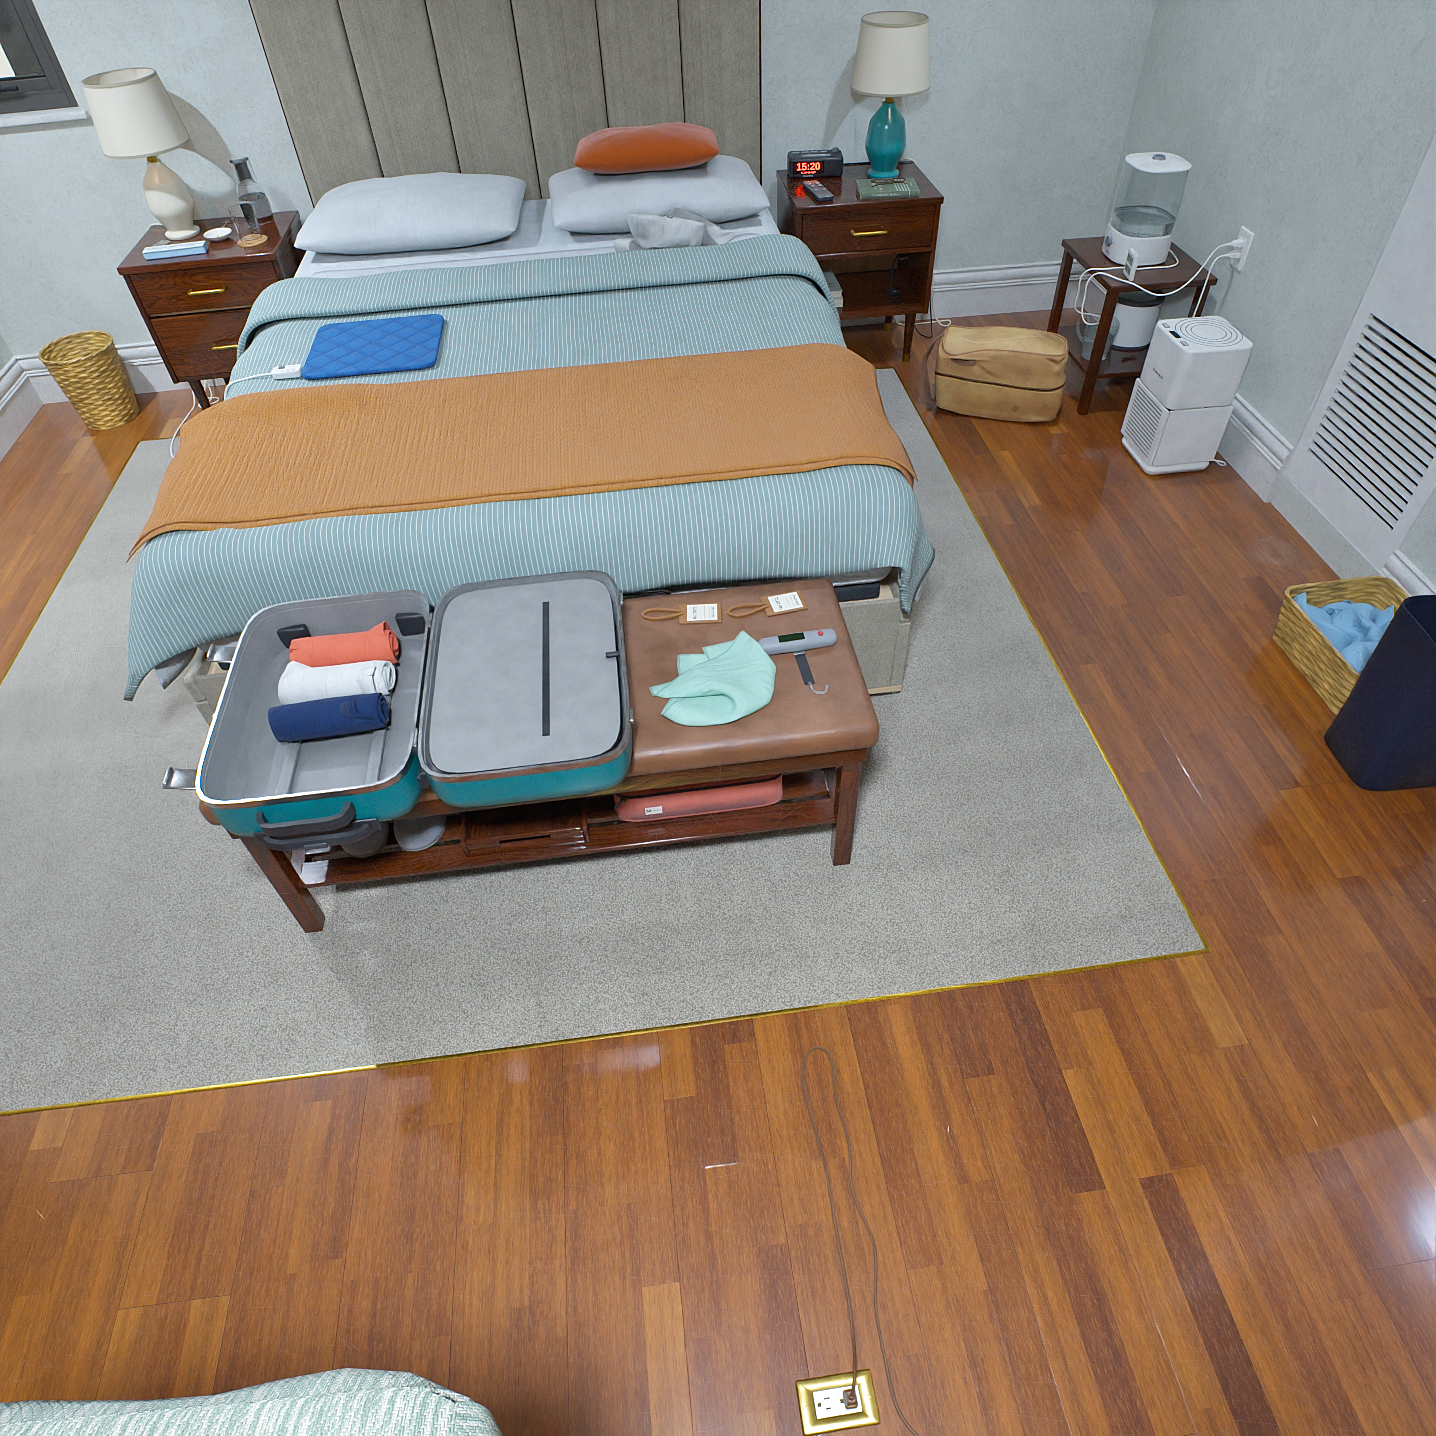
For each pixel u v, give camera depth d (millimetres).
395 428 2084
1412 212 2218
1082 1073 1685
